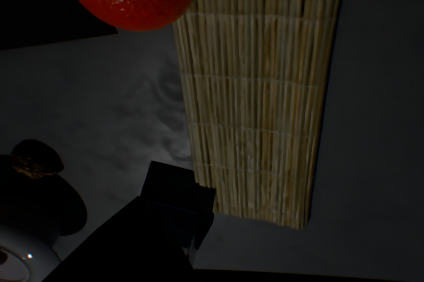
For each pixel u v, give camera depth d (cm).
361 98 32.6
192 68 33.3
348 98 32.8
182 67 33.6
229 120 36.1
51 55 37.3
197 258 53.0
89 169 46.6
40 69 38.7
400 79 30.9
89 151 44.6
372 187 38.2
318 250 45.9
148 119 39.5
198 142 38.5
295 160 36.9
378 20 28.6
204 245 50.8
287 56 30.8
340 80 32.0
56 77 38.8
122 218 5.6
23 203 52.2
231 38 30.9
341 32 29.6
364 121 33.9
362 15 28.6
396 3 27.7
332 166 37.7
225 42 31.3
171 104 37.6
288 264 49.0
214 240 49.6
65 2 30.7
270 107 34.2
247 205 42.6
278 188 39.9
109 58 35.9
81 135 43.2
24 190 52.2
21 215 51.2
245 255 50.0
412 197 37.8
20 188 52.1
